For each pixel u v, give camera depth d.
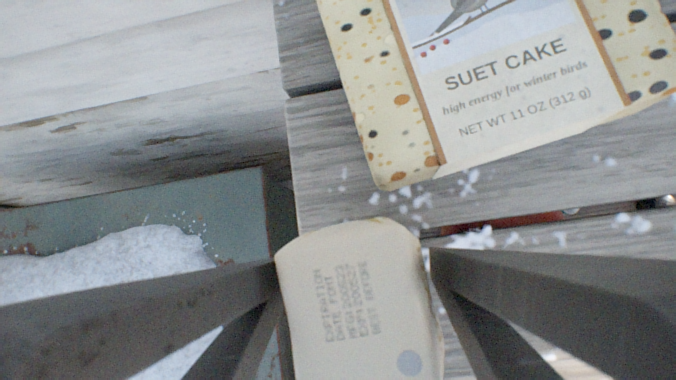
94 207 0.433
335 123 0.195
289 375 0.420
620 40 0.116
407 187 0.184
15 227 0.448
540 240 0.170
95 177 0.696
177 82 0.371
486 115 0.119
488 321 0.077
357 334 0.079
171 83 0.372
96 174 0.681
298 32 0.206
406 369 0.077
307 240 0.087
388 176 0.123
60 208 0.441
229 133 0.551
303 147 0.196
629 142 0.170
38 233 0.441
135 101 0.416
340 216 0.187
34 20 0.258
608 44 0.116
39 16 0.255
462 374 0.168
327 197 0.190
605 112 0.113
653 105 0.170
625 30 0.116
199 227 0.408
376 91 0.127
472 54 0.122
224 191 0.409
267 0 0.281
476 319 0.077
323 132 0.195
